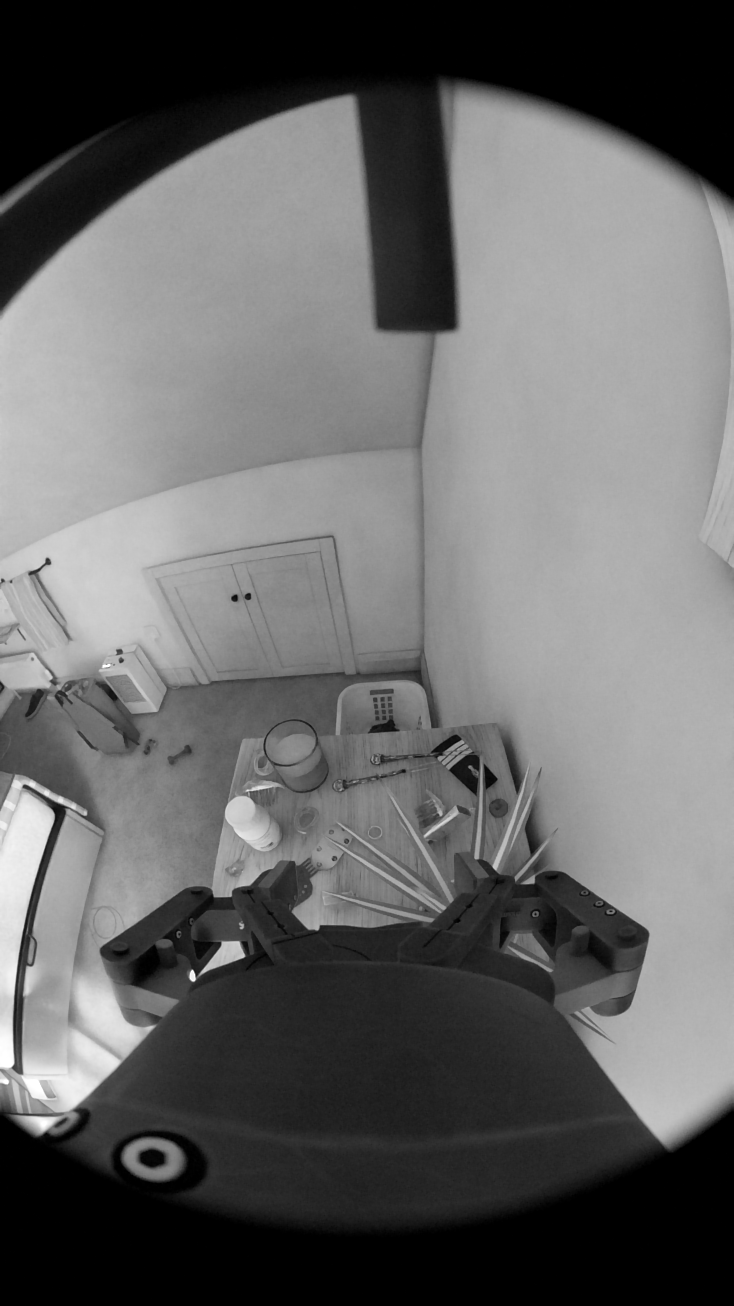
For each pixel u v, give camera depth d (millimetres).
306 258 384
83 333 391
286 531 1417
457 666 982
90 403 631
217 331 546
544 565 376
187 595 1640
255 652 1906
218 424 913
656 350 112
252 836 392
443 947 57
